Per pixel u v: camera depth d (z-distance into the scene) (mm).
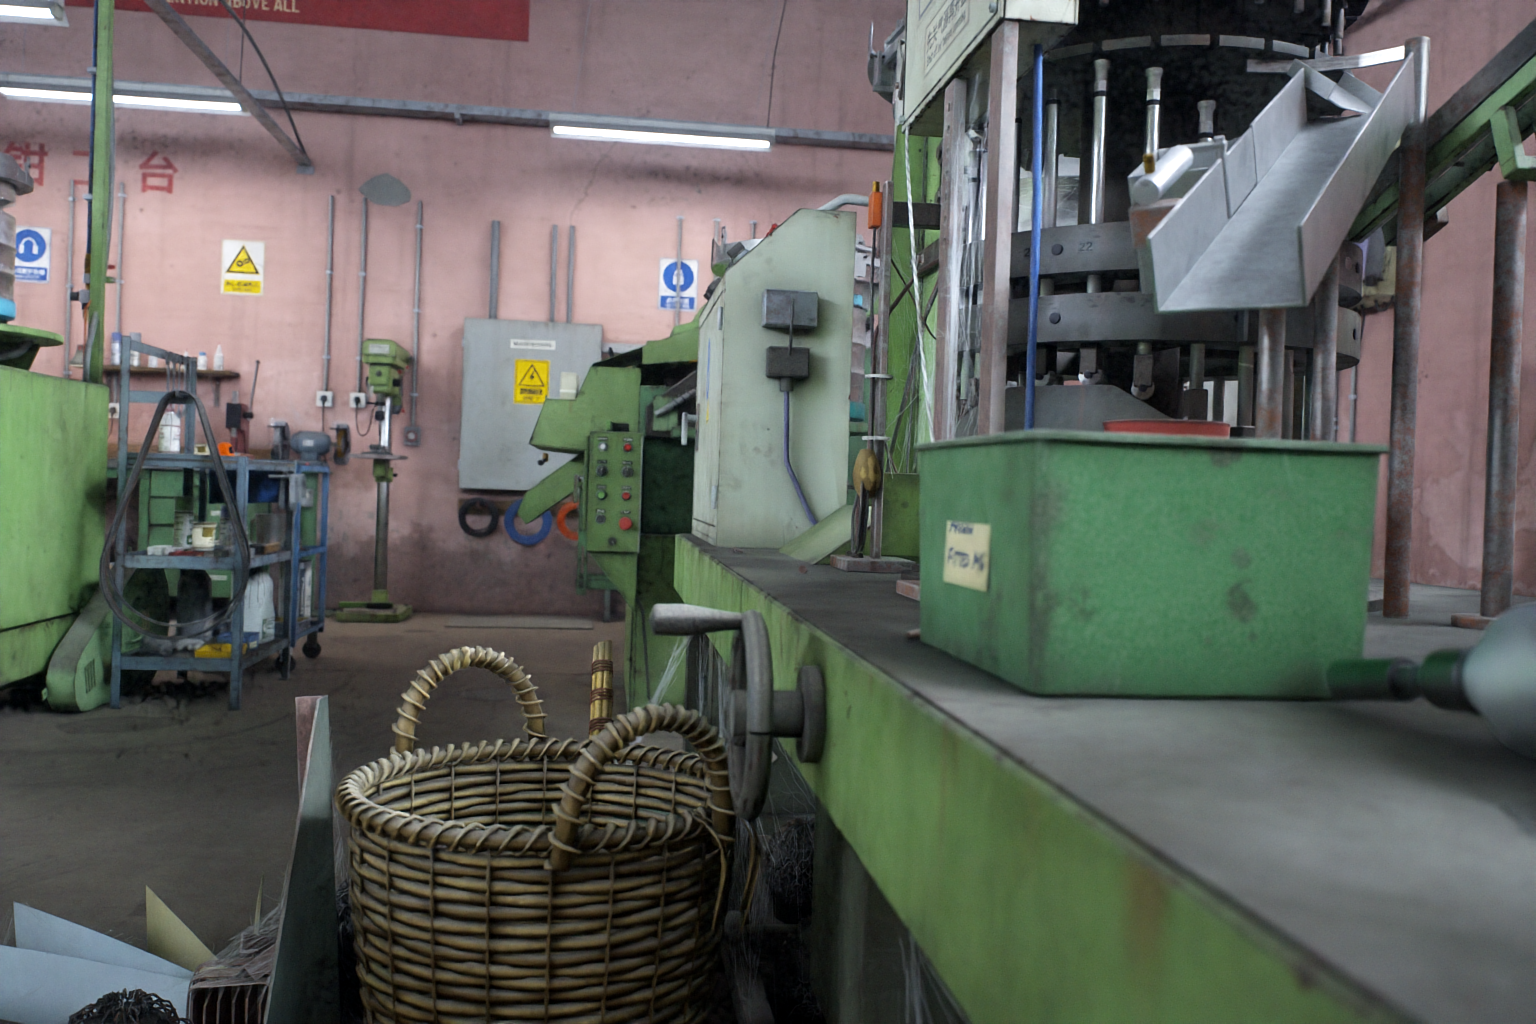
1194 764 492
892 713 687
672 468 4293
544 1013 1022
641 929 1051
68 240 7348
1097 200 1269
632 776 1346
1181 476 647
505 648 6104
